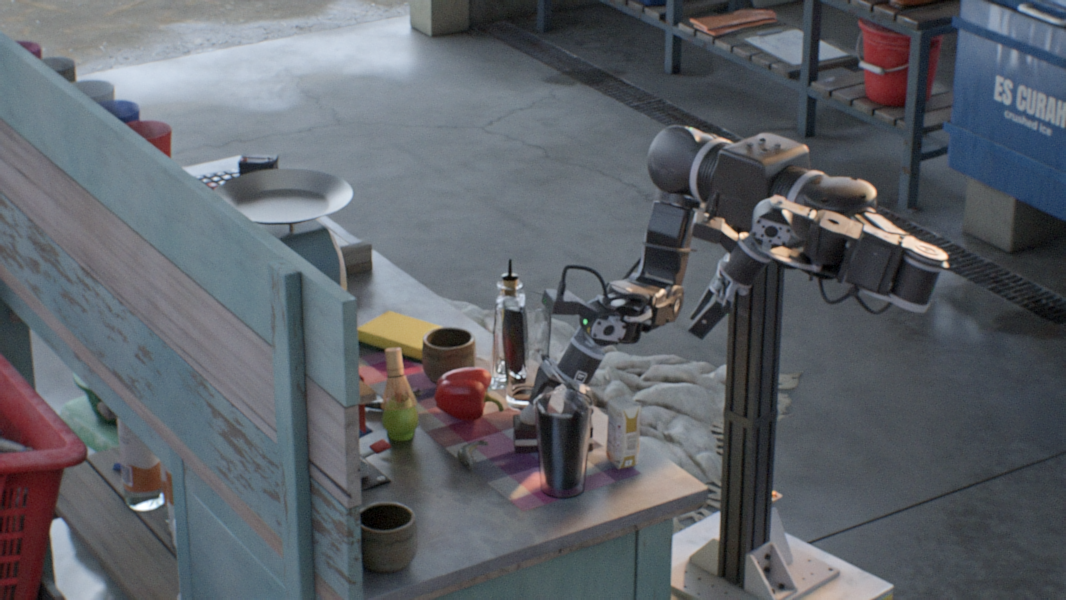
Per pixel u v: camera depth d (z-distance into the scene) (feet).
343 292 9.182
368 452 10.857
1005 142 19.447
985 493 16.095
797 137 22.740
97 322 11.838
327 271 11.891
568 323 18.694
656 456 10.983
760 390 11.502
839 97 22.022
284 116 23.280
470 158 22.182
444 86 24.150
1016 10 19.008
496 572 10.156
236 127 22.977
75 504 14.155
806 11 22.215
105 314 11.695
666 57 24.520
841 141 22.637
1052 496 16.057
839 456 16.596
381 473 10.795
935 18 20.301
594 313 10.806
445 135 22.774
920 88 20.475
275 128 22.952
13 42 12.164
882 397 17.470
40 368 17.907
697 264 19.814
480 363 11.912
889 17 20.498
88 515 14.030
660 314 11.263
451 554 10.138
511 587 10.444
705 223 10.263
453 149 22.410
